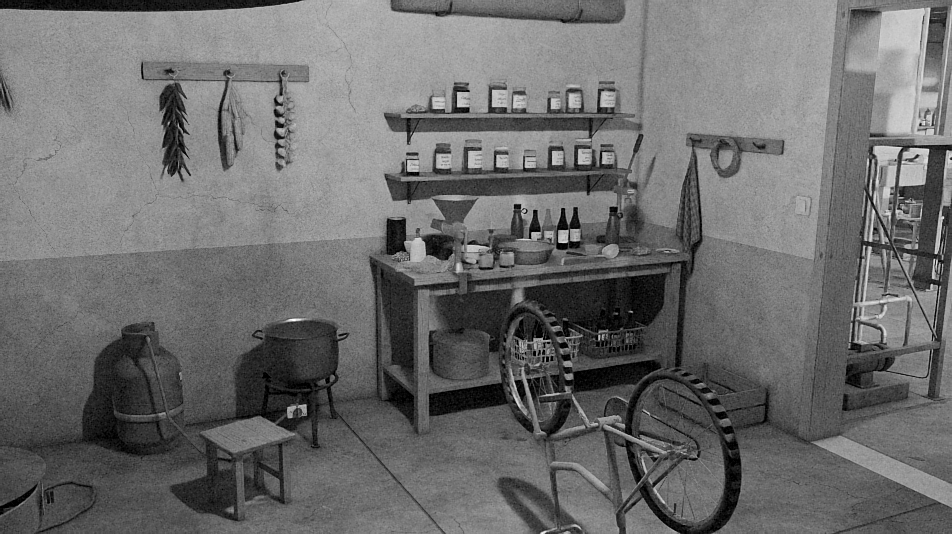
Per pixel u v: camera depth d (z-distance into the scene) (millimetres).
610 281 5375
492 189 4890
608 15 4828
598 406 4680
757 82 4362
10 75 3744
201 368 4345
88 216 3985
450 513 3470
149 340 3862
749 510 3525
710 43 4647
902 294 7437
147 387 3903
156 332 3931
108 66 3907
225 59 4125
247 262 4350
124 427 3952
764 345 4459
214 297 4309
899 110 4459
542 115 4666
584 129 5088
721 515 2256
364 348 4720
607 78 5094
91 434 4167
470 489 3682
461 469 3876
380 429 4324
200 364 4339
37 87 3798
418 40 4534
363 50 4414
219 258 4284
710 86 4673
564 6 4671
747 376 4588
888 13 4320
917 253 4814
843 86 3893
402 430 4315
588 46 4997
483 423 4419
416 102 4593
